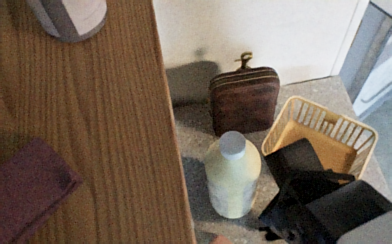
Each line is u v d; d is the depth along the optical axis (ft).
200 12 2.053
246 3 2.055
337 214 1.244
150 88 1.202
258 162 1.908
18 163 1.068
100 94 1.207
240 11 2.099
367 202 1.253
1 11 1.407
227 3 2.031
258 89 2.145
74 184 1.044
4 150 1.145
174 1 1.956
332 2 2.165
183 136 2.689
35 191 1.032
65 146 1.135
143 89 1.203
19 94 1.233
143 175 1.074
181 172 1.072
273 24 2.238
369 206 1.247
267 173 2.519
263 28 2.253
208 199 2.472
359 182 1.329
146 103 1.179
